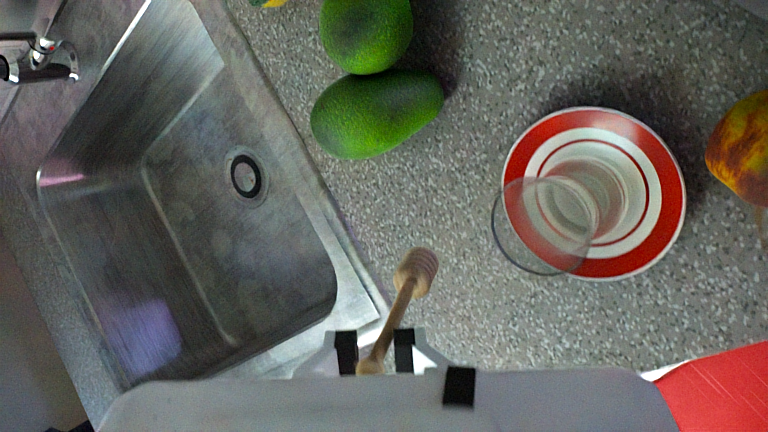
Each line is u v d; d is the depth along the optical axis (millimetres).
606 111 388
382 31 419
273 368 677
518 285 471
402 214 524
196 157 954
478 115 460
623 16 384
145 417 238
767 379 545
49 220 940
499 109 449
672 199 378
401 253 534
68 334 991
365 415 121
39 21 711
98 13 732
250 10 581
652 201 389
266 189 869
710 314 392
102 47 743
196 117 932
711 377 574
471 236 487
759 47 345
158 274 998
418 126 463
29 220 985
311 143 571
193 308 1007
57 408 1281
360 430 117
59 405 1285
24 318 1319
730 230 374
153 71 808
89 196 989
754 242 368
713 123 367
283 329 814
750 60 349
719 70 359
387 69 462
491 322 494
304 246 850
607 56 395
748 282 374
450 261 505
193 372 941
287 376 664
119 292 951
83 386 1000
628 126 383
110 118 873
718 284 385
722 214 375
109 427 229
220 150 915
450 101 472
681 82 372
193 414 237
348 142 457
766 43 342
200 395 246
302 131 574
